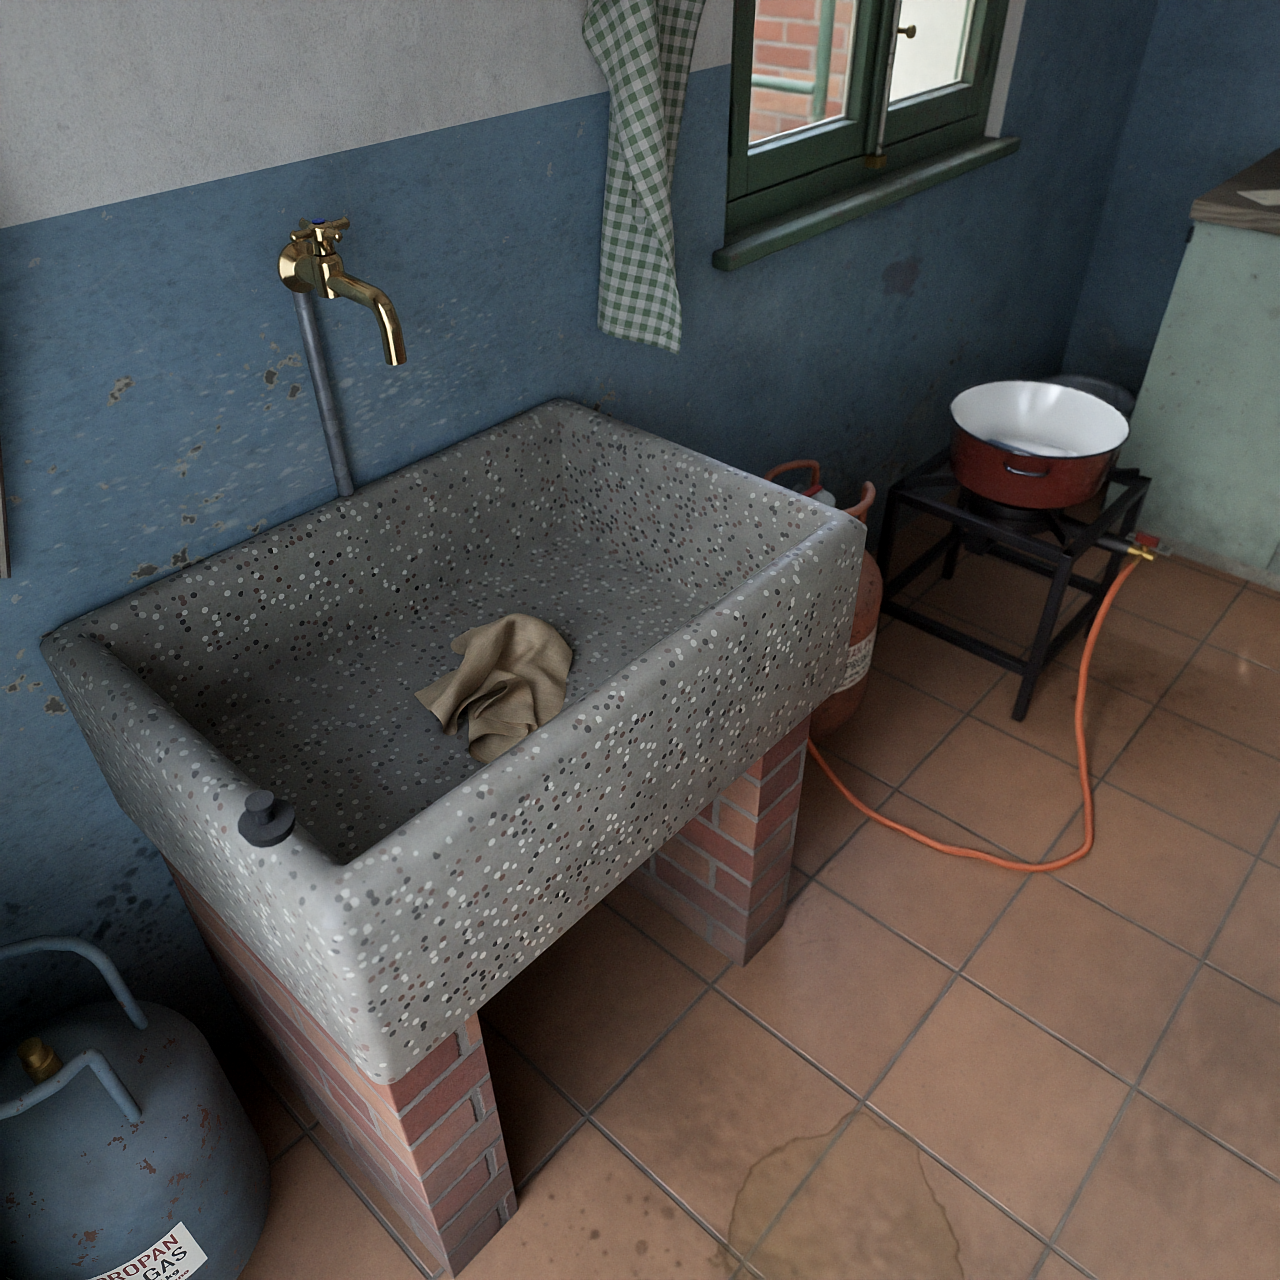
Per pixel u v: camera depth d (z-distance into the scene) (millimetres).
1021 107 2271
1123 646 2376
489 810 882
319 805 1154
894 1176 1445
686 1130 1500
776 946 1747
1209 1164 1451
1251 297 2226
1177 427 2466
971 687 2270
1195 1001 1653
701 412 1837
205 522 1179
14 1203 1052
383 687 1313
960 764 2082
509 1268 1359
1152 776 2048
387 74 1115
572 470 1520
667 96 1442
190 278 1047
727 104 1545
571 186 1381
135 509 1108
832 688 1366
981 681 2285
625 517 1487
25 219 915
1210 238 2226
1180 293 2319
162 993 1442
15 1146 1060
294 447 1226
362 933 815
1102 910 1795
